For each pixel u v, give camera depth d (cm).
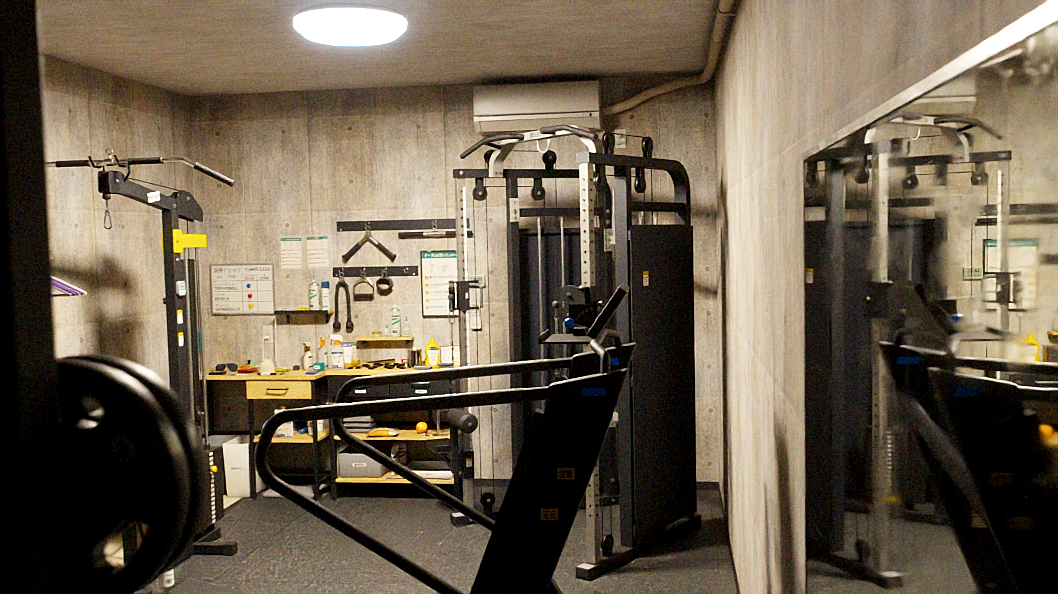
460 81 633.7
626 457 503.4
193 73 581.5
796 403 229.6
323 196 660.9
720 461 607.5
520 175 573.3
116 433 96.7
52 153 520.2
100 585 97.8
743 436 404.9
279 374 636.4
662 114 625.0
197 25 454.5
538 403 594.2
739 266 414.4
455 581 478.0
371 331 662.0
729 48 461.2
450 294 551.8
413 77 613.9
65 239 530.3
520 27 474.8
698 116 621.9
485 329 650.6
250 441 637.0
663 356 522.1
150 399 98.2
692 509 550.4
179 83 616.3
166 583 463.1
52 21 439.8
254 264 669.6
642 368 505.6
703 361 631.1
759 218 318.3
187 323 530.8
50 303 92.5
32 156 90.2
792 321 235.0
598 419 276.7
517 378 578.7
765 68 291.7
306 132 659.8
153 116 622.6
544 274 591.6
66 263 530.9
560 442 278.7
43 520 91.1
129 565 97.2
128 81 594.4
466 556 515.2
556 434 278.7
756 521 346.5
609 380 275.5
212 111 668.5
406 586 472.6
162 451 96.0
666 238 522.1
